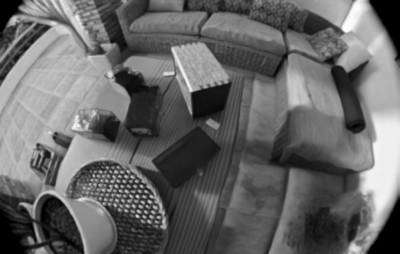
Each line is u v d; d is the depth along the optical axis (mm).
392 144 360
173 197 422
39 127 1144
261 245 709
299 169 950
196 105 473
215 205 409
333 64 959
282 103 1033
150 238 345
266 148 1042
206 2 1188
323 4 889
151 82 636
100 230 263
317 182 884
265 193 888
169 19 1183
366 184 550
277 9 1010
